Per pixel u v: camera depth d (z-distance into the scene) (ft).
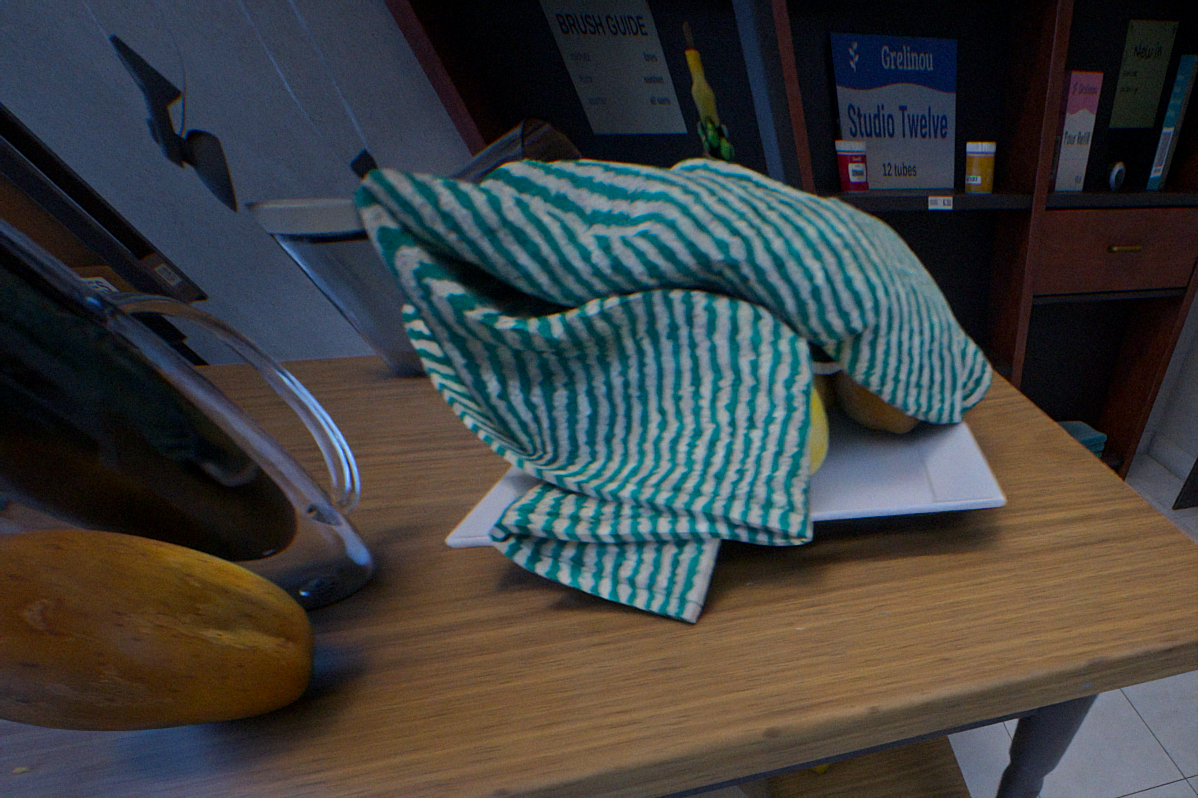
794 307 0.575
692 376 0.572
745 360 0.570
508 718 0.512
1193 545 0.741
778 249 0.531
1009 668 0.566
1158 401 6.204
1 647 0.349
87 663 0.371
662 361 0.566
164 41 2.595
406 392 1.139
